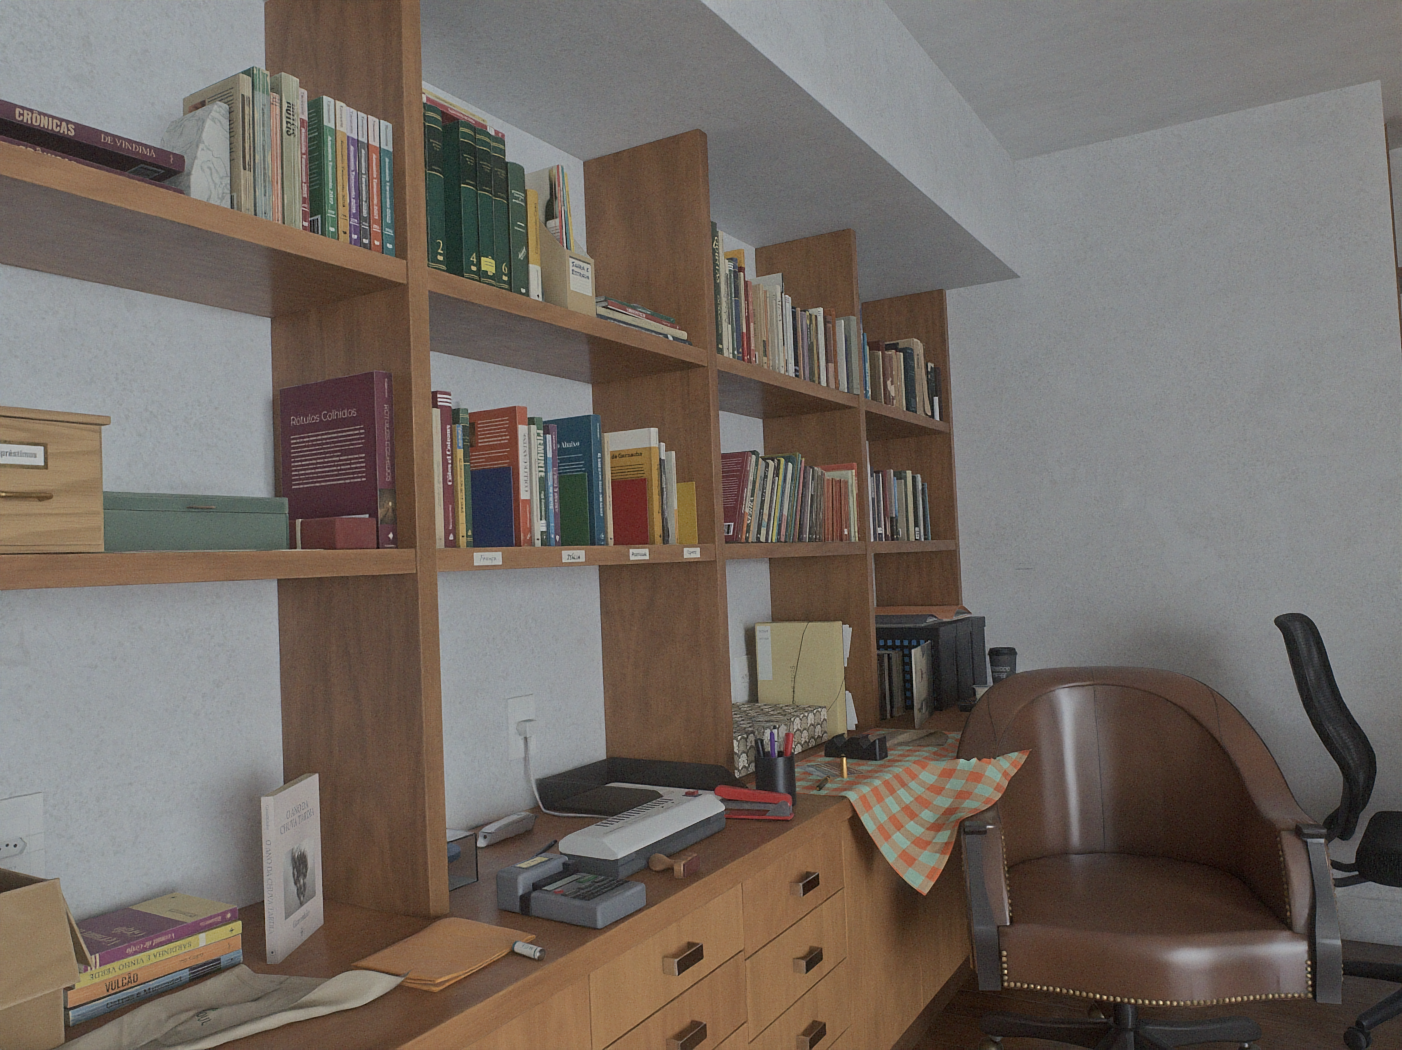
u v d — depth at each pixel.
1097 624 3.464
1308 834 1.953
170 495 1.264
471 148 1.659
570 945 1.338
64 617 1.351
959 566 3.685
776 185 2.613
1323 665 2.847
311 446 1.540
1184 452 3.331
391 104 1.510
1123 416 3.428
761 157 2.425
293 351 1.617
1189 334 3.326
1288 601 3.175
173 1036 1.093
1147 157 3.395
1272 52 2.865
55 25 1.379
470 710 1.989
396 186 1.503
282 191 1.344
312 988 1.223
